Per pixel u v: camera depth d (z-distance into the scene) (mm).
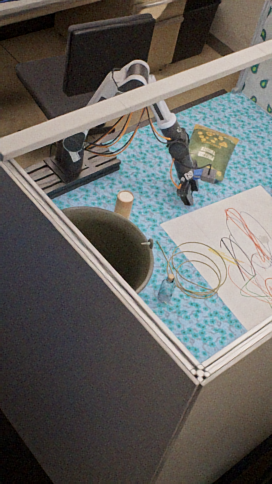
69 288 1013
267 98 2527
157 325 887
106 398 1070
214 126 2443
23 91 3847
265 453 2372
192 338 1809
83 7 3943
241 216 2154
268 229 2136
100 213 1739
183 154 1988
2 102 3750
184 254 2005
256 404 1199
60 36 4281
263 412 1322
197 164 2236
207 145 2280
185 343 1794
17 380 1398
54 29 4323
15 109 3729
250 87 2572
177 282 1929
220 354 869
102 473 1222
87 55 2781
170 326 1823
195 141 2295
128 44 2857
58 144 2064
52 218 977
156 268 1950
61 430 1305
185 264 1979
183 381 854
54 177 2070
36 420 1405
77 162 2064
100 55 2819
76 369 1120
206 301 1901
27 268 1111
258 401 1191
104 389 1062
